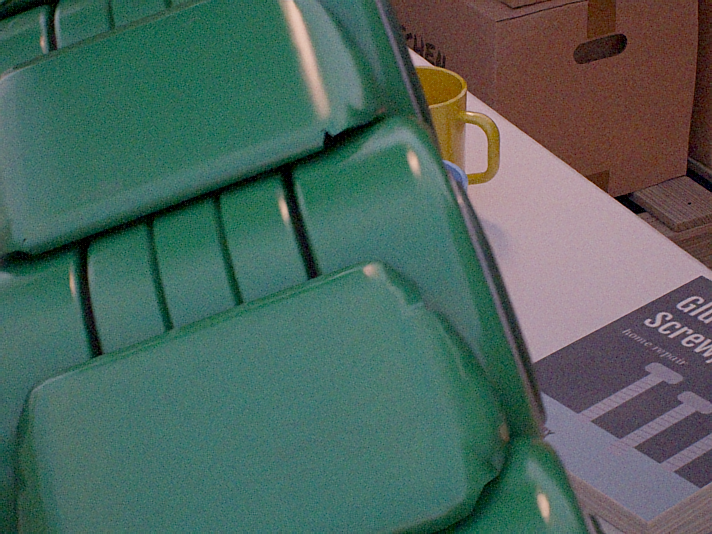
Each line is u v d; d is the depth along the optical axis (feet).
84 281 1.173
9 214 1.210
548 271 4.548
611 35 8.729
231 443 1.049
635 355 3.788
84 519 1.046
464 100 4.743
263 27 1.257
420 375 1.046
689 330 3.864
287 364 1.067
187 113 1.220
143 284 1.134
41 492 1.067
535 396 1.171
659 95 8.884
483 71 8.443
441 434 1.024
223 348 1.084
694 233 8.910
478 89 8.532
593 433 3.557
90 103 1.256
